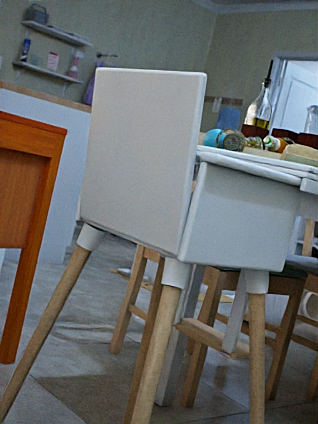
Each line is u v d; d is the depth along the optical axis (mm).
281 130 1572
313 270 2208
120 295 3075
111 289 3164
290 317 2016
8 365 1796
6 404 1233
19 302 1781
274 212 1107
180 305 1343
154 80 1027
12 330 1788
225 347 1233
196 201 972
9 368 1775
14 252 3307
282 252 1149
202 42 6756
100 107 1148
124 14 6005
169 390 1764
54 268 3345
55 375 1807
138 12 6109
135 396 1478
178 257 983
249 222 1067
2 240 1688
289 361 2592
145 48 6262
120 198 1103
